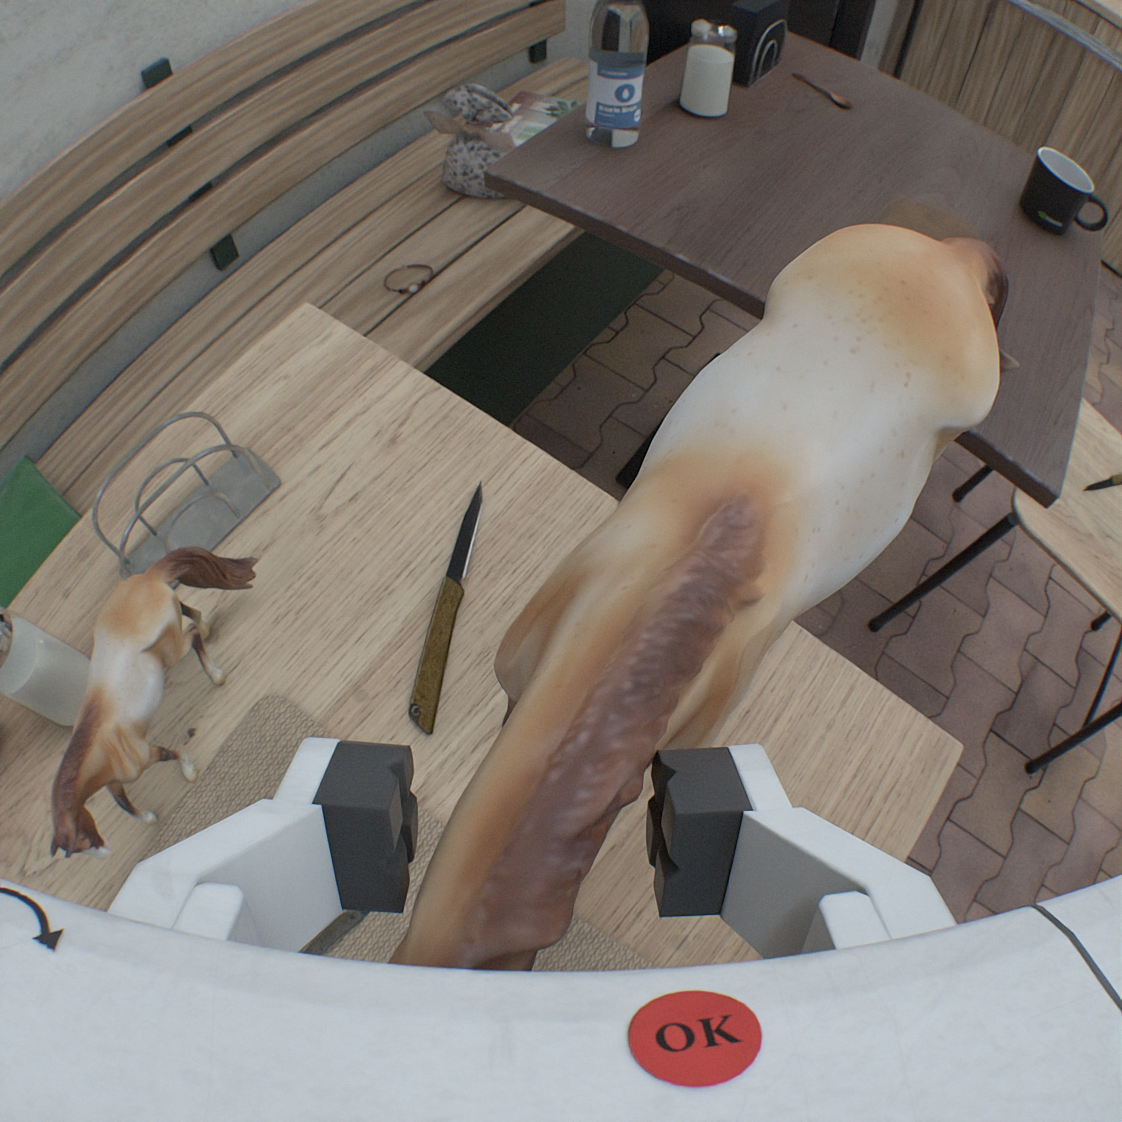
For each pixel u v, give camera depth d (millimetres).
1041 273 692
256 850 70
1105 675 1023
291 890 75
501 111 970
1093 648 1256
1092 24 1191
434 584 519
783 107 808
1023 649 1261
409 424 576
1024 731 1188
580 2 1329
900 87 875
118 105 711
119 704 360
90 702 351
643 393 1502
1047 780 1143
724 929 418
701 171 729
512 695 136
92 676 362
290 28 823
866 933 58
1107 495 891
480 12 1093
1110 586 826
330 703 481
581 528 538
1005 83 1595
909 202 727
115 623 368
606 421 1471
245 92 878
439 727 475
